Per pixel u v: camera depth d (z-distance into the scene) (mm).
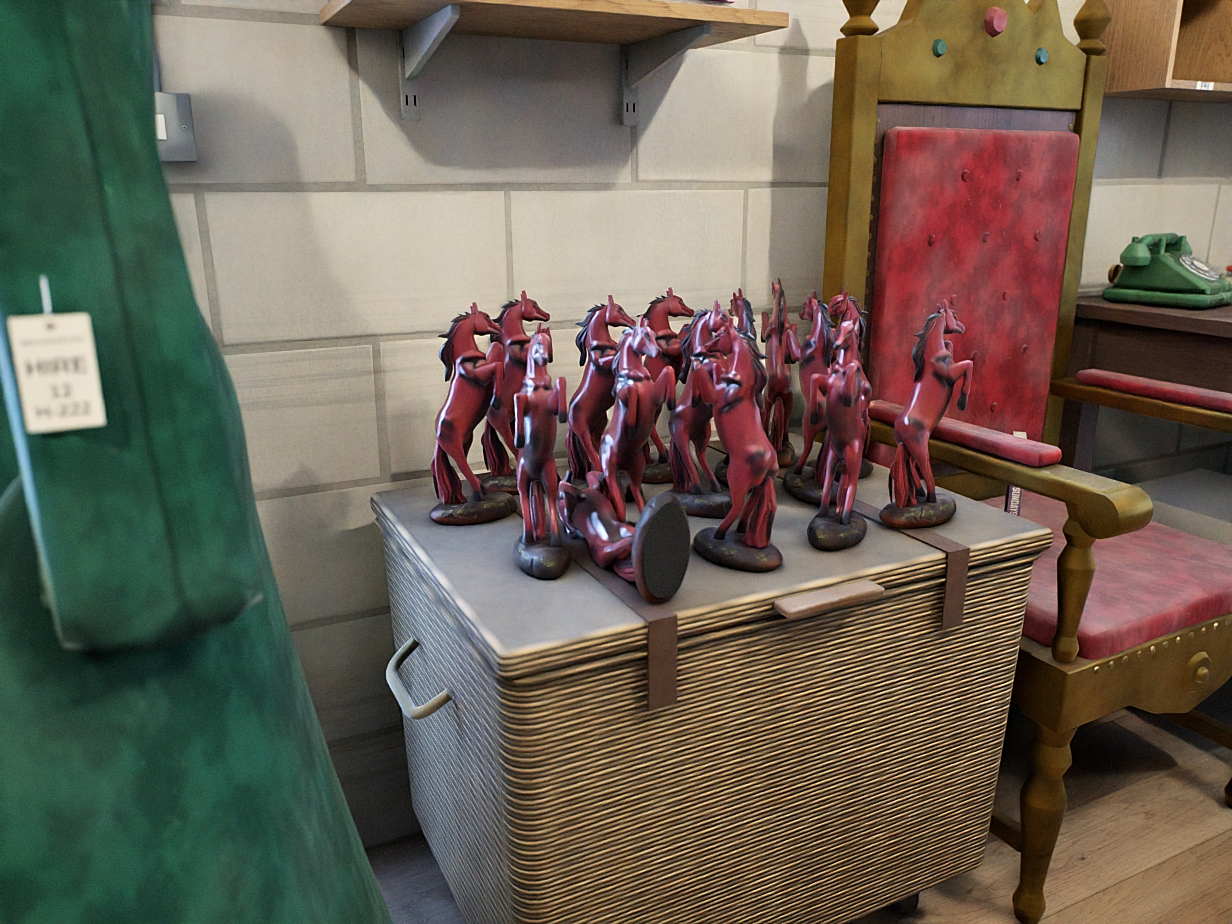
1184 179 2217
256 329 1387
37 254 598
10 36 592
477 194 1483
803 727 1182
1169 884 1596
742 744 1142
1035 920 1505
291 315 1404
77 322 592
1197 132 2194
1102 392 1883
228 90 1296
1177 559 1639
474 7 1184
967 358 1819
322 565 1520
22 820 630
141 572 646
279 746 810
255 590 713
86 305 621
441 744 1294
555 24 1314
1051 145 1786
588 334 1356
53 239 607
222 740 743
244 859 746
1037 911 1495
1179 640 1472
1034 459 1361
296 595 1514
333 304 1427
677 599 1074
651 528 1032
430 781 1403
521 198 1516
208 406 680
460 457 1289
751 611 1081
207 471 683
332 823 890
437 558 1195
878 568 1163
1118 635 1405
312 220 1385
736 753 1142
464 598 1080
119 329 641
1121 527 1256
